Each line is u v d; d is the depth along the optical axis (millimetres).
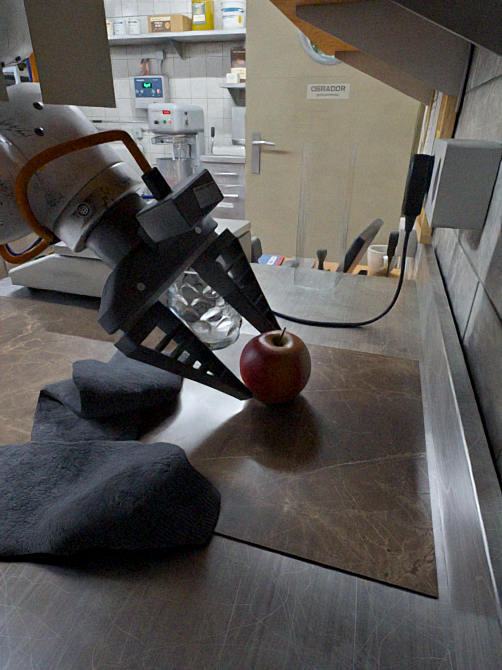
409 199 426
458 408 263
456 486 234
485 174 324
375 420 344
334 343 467
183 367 316
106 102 312
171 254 324
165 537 230
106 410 309
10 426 331
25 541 233
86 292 557
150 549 239
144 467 238
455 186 334
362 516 259
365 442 320
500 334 257
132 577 224
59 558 233
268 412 351
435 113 789
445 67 565
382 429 334
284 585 221
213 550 239
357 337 481
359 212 2133
